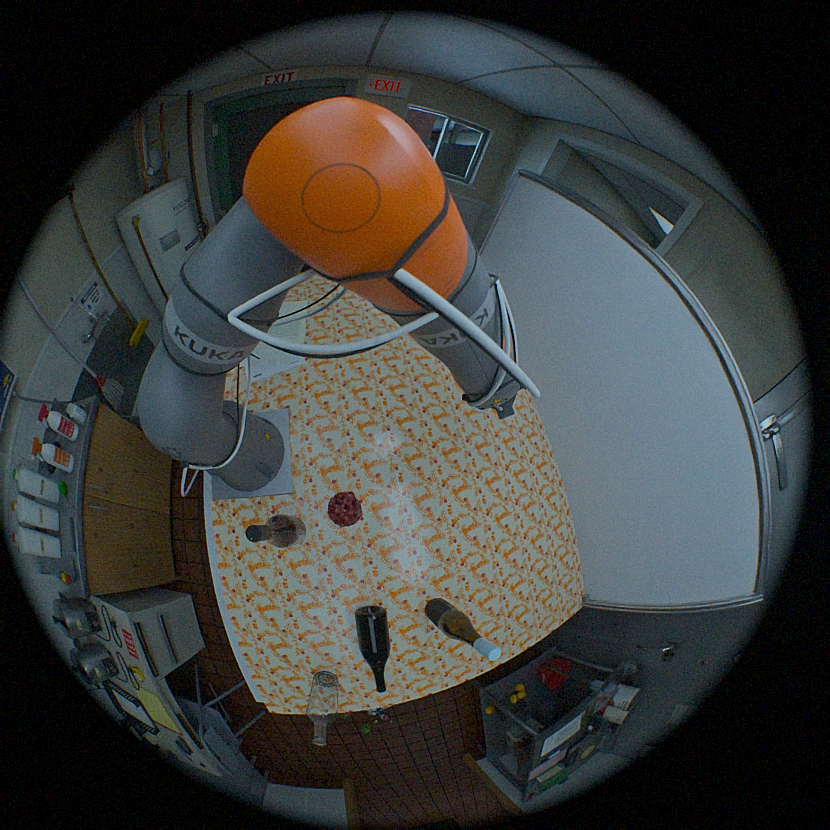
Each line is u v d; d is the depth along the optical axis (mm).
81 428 362
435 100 505
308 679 376
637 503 485
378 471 703
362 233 94
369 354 877
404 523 653
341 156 55
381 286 143
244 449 459
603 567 576
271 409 707
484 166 1053
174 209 568
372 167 63
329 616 493
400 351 914
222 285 144
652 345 403
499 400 388
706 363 233
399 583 575
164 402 225
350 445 718
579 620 861
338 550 583
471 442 811
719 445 208
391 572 585
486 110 539
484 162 1016
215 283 139
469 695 900
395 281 123
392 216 88
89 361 511
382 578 573
